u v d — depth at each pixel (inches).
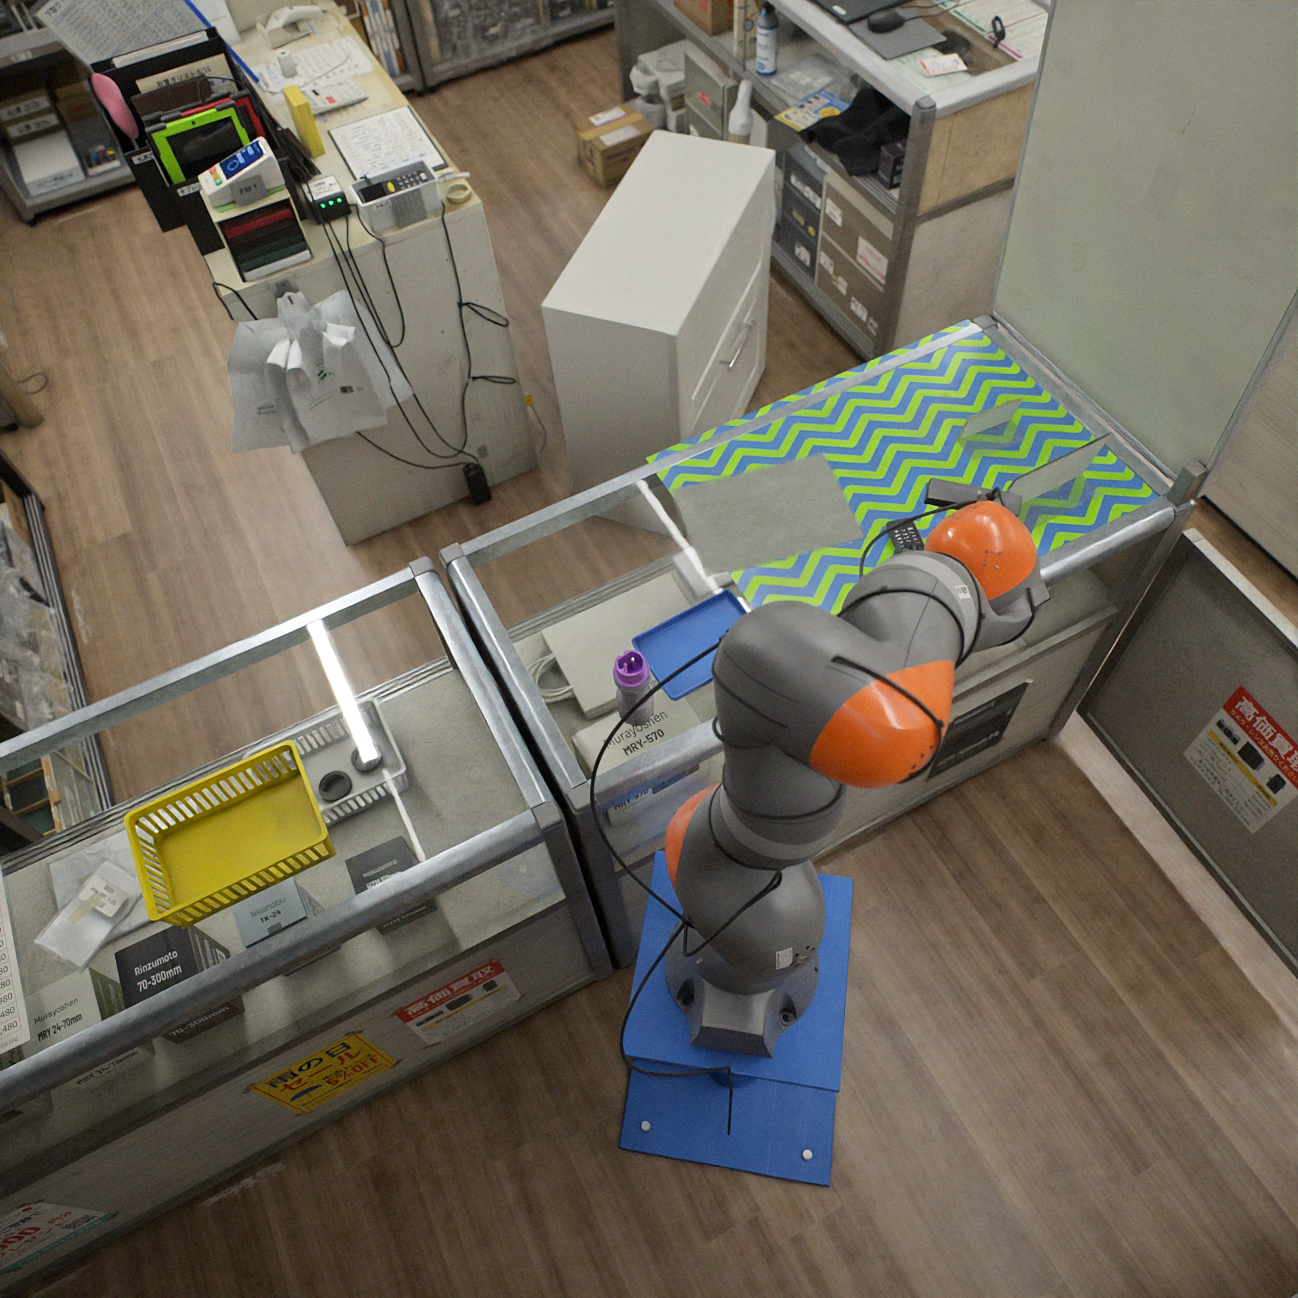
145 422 135.43
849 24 109.97
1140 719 91.67
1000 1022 88.95
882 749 36.23
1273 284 58.33
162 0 94.29
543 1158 85.45
